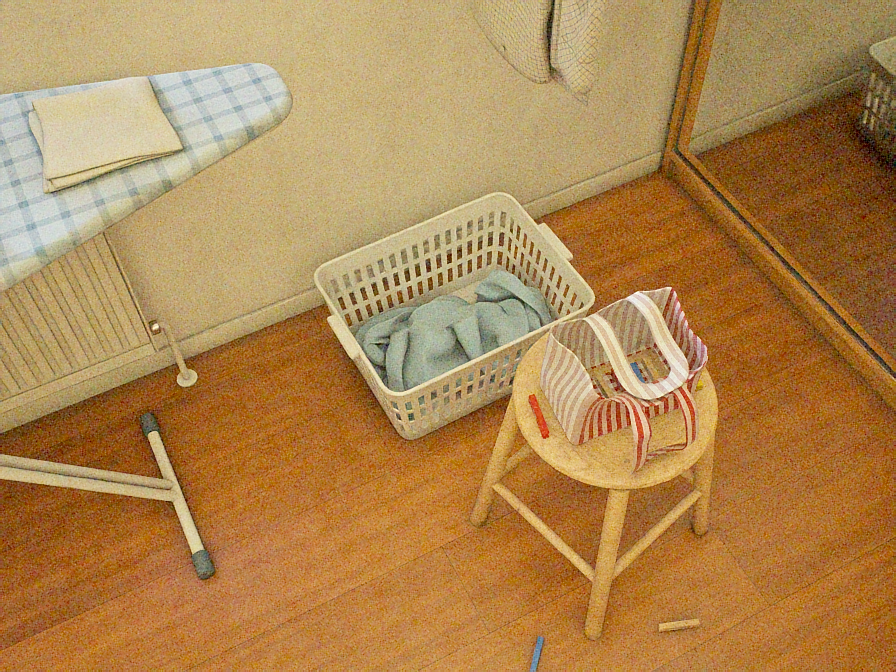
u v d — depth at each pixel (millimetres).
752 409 2032
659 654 1734
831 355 2109
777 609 1778
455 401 1956
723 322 2169
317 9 1669
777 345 2128
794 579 1811
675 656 1732
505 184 2236
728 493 1919
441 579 1828
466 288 2241
